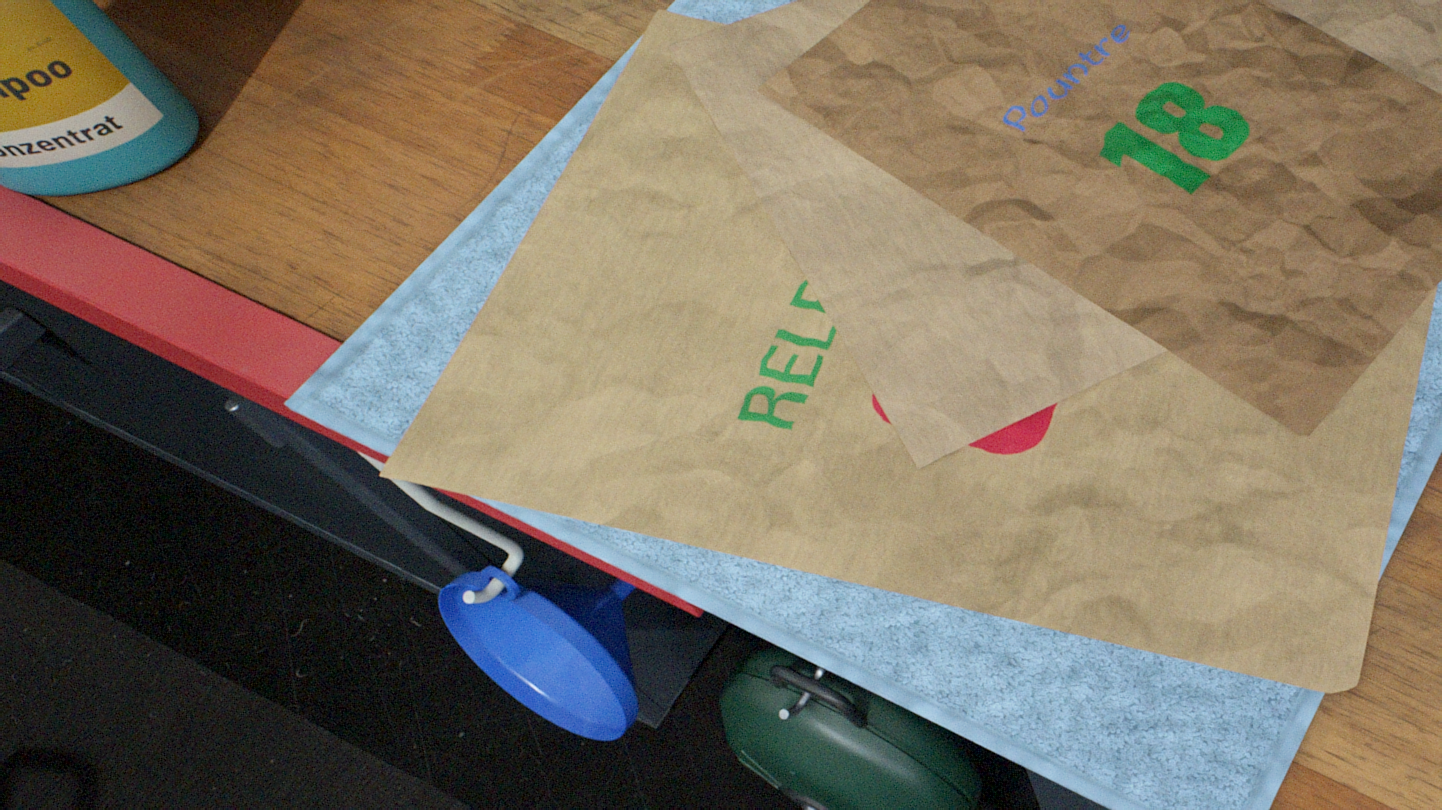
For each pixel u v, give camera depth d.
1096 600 0.460
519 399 0.494
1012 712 0.443
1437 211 0.536
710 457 0.484
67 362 0.968
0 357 0.845
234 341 0.507
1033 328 0.510
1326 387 0.499
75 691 1.327
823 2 0.586
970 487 0.480
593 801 1.285
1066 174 0.543
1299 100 0.564
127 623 1.364
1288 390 0.498
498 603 0.941
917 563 0.466
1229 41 0.579
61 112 0.506
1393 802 0.435
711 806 1.284
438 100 0.566
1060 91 0.564
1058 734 0.440
